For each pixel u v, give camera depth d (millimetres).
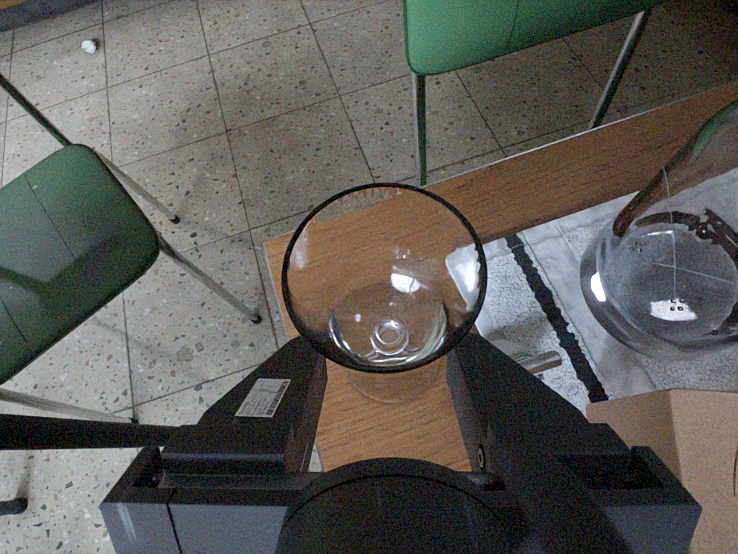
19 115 1460
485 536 79
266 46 1471
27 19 1661
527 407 131
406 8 399
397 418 249
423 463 90
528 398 136
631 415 188
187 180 1272
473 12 409
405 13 403
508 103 1273
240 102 1377
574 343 252
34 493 959
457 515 79
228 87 1410
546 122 1232
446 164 1207
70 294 641
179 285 1135
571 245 277
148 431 537
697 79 1245
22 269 665
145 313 1113
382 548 70
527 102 1268
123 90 1455
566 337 254
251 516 99
